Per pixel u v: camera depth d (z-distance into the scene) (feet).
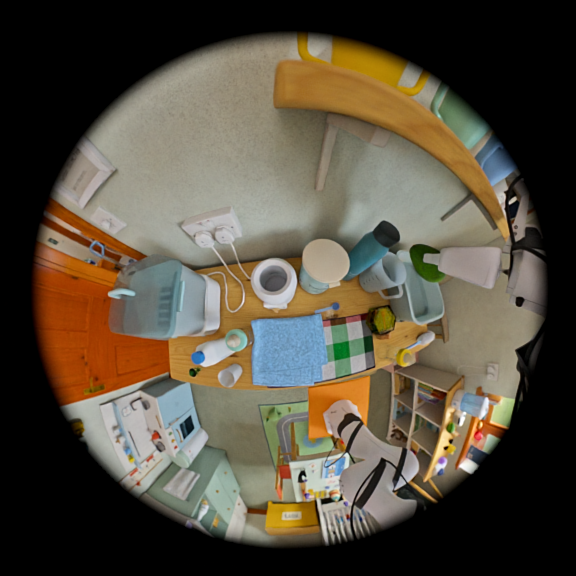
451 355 1.748
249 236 1.137
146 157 0.216
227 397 3.210
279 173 0.561
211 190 0.578
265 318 1.330
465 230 0.754
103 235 0.396
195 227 0.743
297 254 1.614
